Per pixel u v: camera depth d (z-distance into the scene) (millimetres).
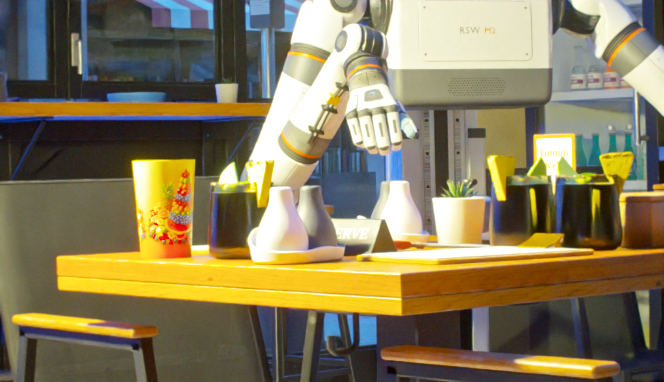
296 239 2023
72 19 5265
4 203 2666
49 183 2730
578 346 3302
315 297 1919
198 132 5573
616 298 3897
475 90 2950
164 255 2211
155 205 2207
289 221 2026
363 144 2582
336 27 2901
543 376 1784
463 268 1875
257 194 2149
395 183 2437
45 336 2443
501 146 6338
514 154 6383
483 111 6278
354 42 2671
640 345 3891
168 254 2212
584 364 1735
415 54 2924
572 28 3059
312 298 1923
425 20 2925
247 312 2905
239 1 5684
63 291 2694
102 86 5336
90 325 2335
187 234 2227
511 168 2250
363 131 2567
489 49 2952
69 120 5255
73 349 2675
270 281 1977
